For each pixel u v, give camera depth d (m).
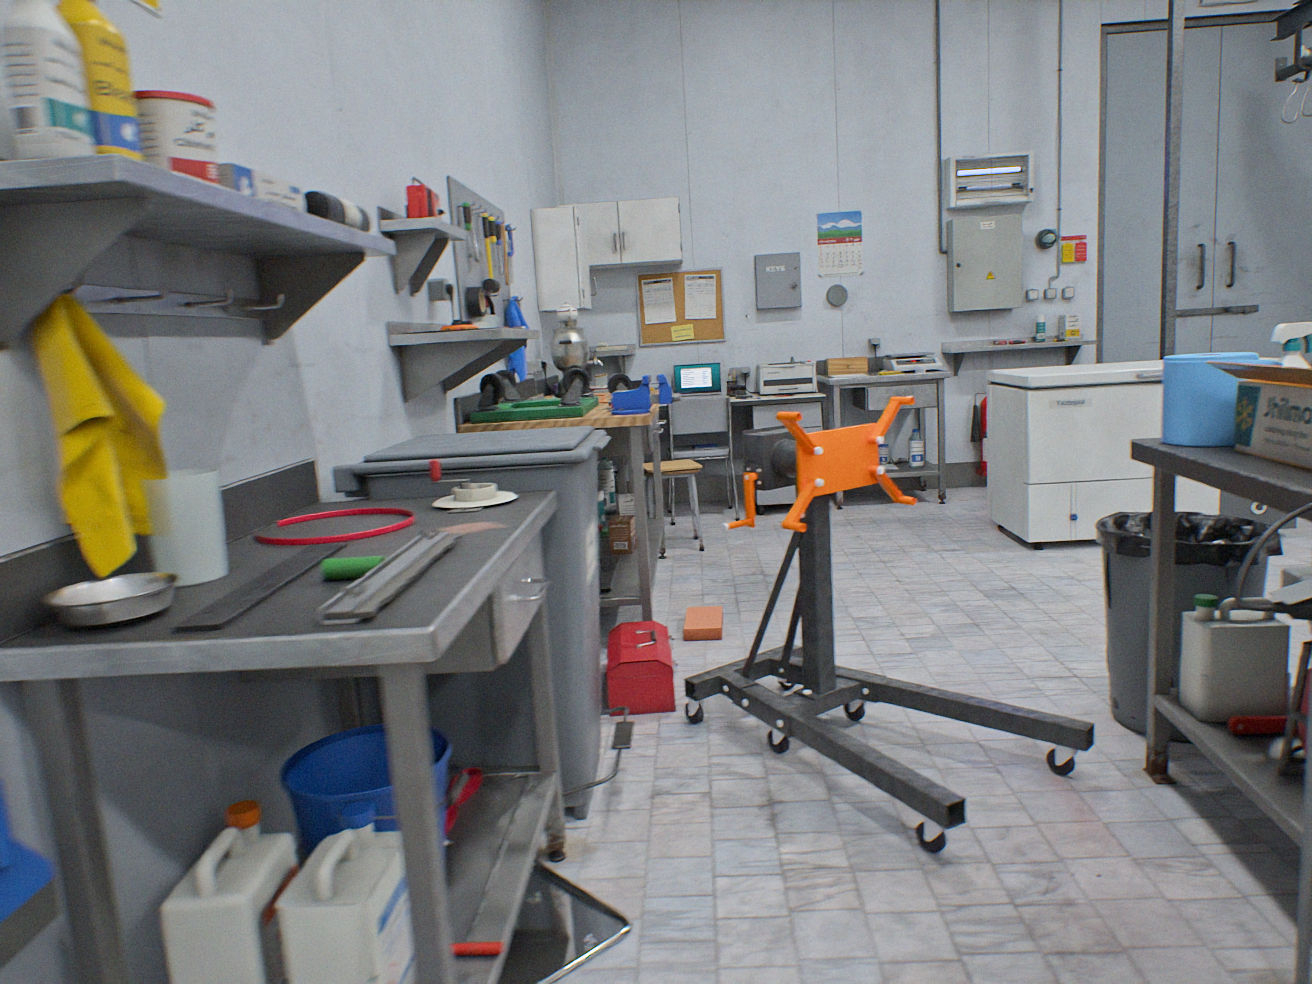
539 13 6.009
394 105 2.851
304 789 1.664
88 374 1.198
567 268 5.272
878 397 5.919
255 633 1.101
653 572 3.833
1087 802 2.249
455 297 3.465
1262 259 6.318
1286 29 5.444
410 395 2.788
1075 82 6.125
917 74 6.151
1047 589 4.012
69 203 1.128
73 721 1.165
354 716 2.093
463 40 3.825
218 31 1.779
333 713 2.142
